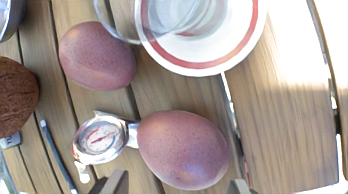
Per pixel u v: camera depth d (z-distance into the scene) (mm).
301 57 174
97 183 108
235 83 198
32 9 288
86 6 247
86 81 195
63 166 295
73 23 258
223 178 214
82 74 190
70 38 188
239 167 207
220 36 192
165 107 226
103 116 240
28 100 260
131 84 237
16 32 311
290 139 186
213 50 192
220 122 208
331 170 173
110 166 265
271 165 195
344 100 163
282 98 185
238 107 200
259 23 166
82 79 194
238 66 195
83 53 184
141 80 232
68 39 189
